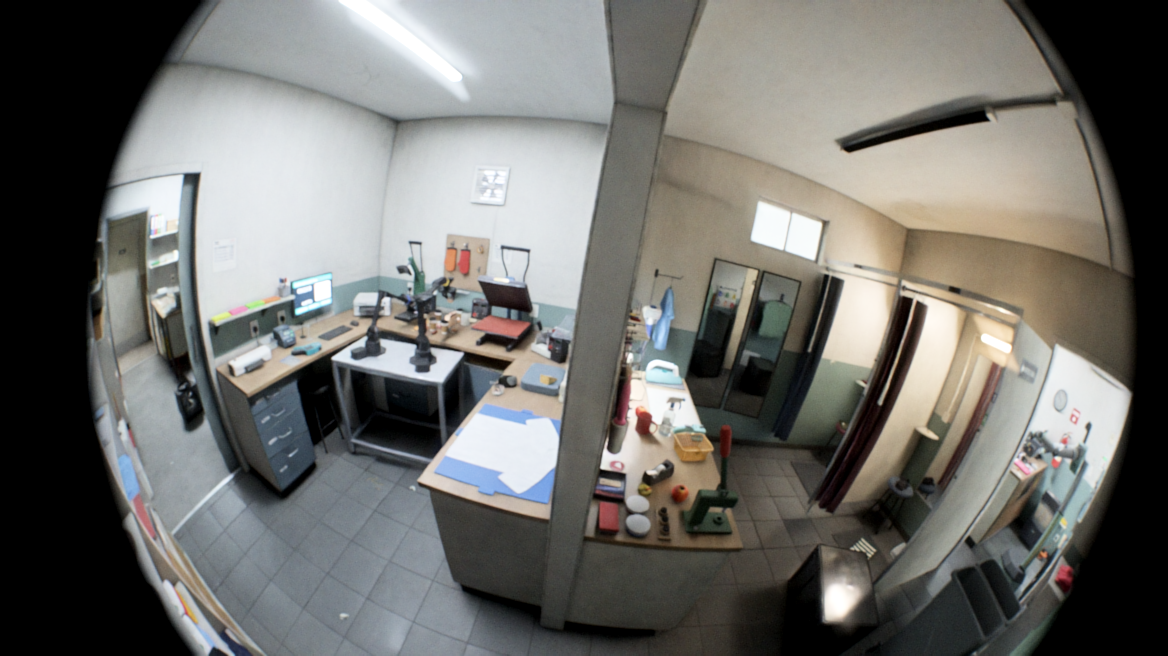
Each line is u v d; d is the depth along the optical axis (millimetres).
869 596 986
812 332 2698
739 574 1650
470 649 949
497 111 2272
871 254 2579
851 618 886
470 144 2467
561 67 1445
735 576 1635
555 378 1935
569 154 2491
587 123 2405
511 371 2067
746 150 2278
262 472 1166
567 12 902
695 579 1036
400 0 639
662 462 1343
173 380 1133
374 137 2139
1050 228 523
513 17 931
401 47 1041
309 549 1026
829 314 2556
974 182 913
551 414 1687
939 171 1097
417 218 2671
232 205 914
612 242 675
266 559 759
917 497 1795
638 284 2792
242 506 917
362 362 1748
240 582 486
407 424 2475
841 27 569
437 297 2890
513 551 1101
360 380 2196
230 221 935
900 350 1538
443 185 2579
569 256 2745
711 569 1014
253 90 677
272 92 849
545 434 1489
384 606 978
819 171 2138
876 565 1543
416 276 2614
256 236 1209
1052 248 621
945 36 282
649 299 2825
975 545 1292
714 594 1501
